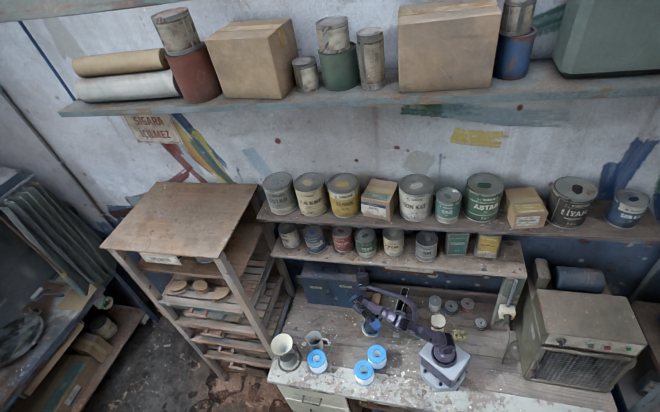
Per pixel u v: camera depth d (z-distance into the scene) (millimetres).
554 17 1178
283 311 2566
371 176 1806
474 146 1565
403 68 1165
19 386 2332
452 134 1549
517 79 1177
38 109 1991
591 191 1435
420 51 1119
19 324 2590
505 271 1752
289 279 2543
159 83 1444
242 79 1331
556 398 1795
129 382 3104
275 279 2459
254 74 1297
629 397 1997
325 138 1708
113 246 1787
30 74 1830
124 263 1904
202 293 2153
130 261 1934
